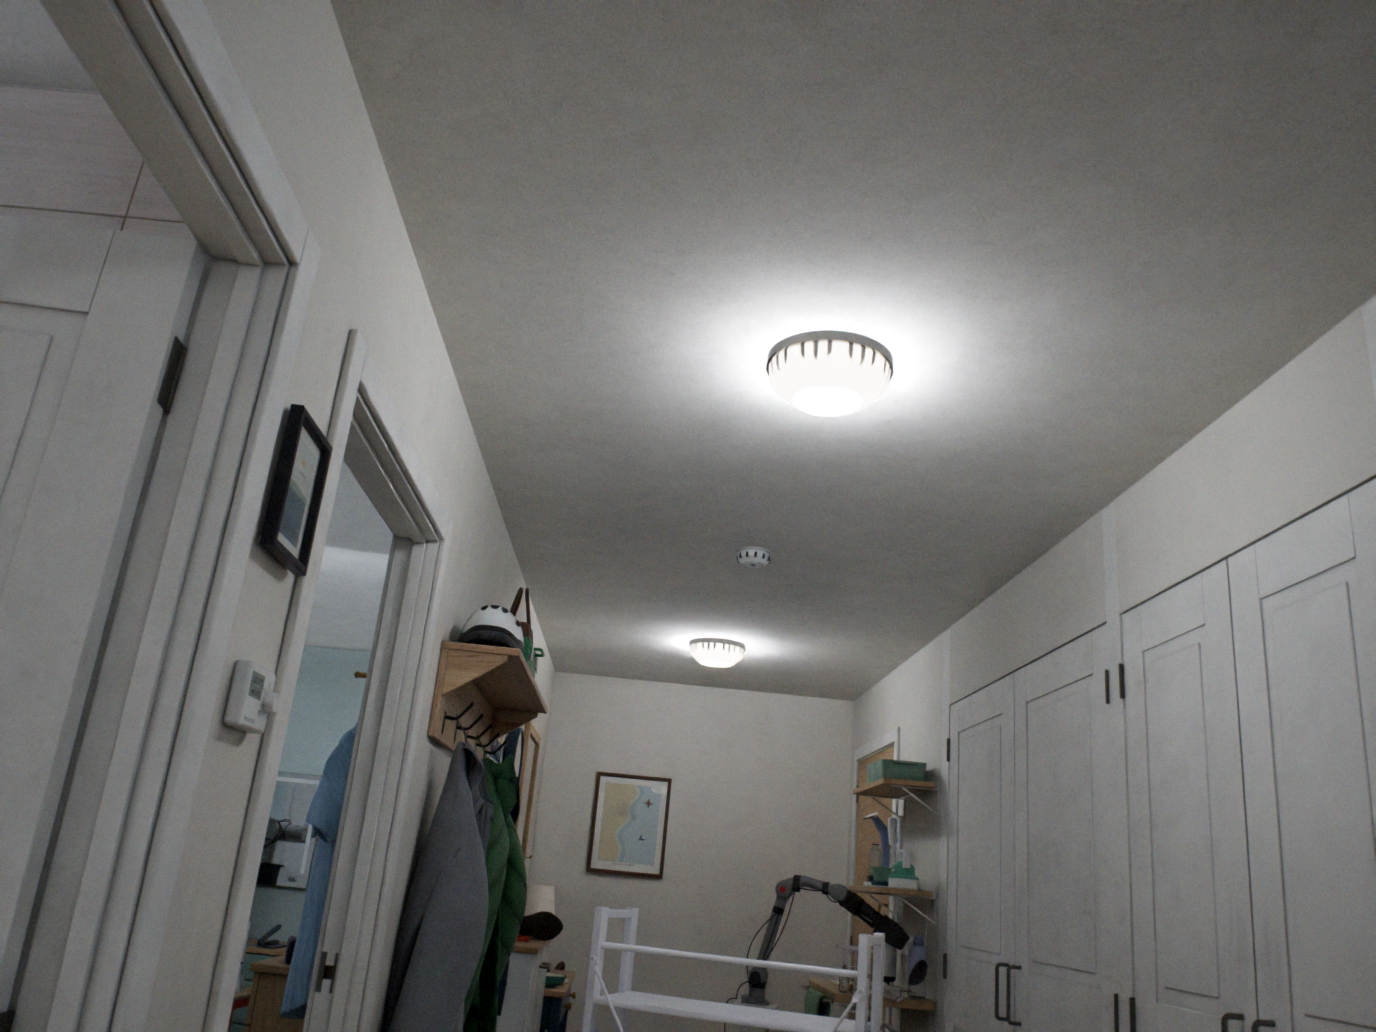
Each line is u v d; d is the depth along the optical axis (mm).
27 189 1561
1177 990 2259
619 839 5783
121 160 1586
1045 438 2522
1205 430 2388
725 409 2533
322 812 2522
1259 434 2161
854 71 1452
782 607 4247
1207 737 2259
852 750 6009
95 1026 1067
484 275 2051
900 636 4533
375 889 2243
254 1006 3037
